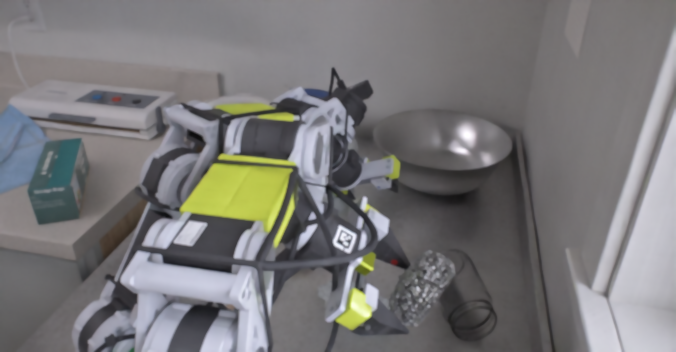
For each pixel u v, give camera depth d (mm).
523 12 1170
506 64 1233
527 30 1186
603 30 666
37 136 1273
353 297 488
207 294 321
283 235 518
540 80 1116
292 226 513
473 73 1260
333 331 537
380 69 1308
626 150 477
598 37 686
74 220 979
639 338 480
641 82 460
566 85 848
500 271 937
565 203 755
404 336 803
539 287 814
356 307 483
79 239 936
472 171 1047
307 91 1327
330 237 478
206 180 411
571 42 844
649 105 436
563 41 918
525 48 1206
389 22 1248
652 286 503
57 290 1027
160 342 340
